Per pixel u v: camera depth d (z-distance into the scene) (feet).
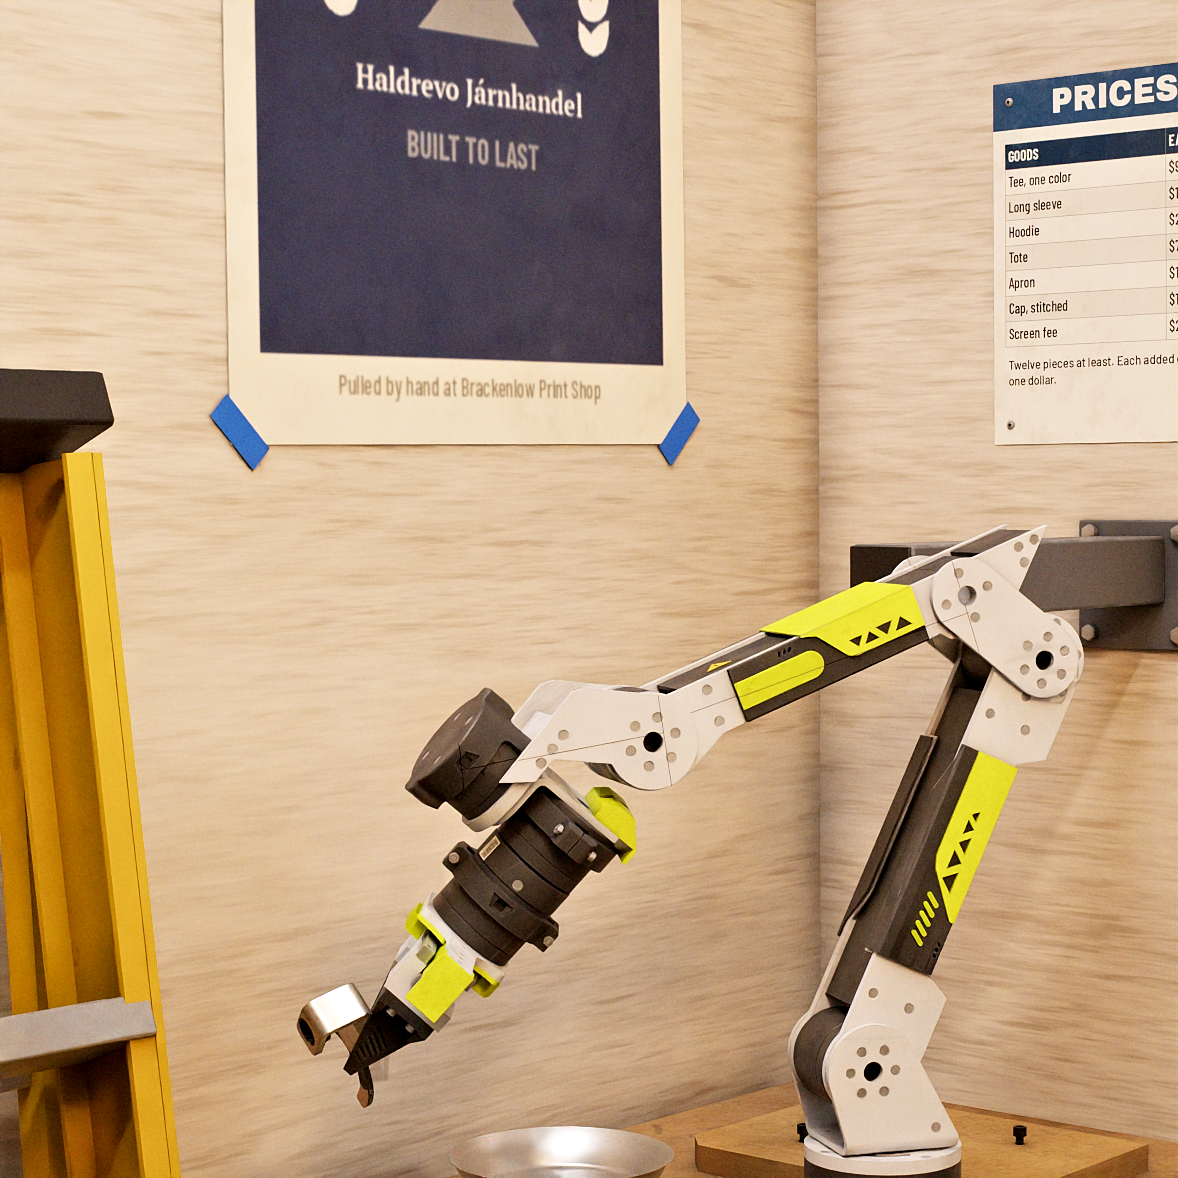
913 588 5.026
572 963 6.398
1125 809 6.493
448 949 4.718
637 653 6.553
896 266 6.898
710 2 6.713
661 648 6.621
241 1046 5.619
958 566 5.037
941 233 6.800
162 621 5.437
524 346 6.219
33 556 4.925
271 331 5.633
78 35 5.245
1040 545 5.953
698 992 6.759
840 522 7.049
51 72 5.198
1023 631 5.080
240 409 5.574
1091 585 6.120
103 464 5.316
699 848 6.749
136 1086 4.734
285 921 5.705
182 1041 5.498
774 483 6.949
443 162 6.006
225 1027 5.585
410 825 5.981
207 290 5.507
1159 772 6.425
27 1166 5.020
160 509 5.427
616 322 6.460
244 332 5.577
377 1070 5.919
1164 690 6.408
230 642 5.575
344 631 5.817
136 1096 4.732
